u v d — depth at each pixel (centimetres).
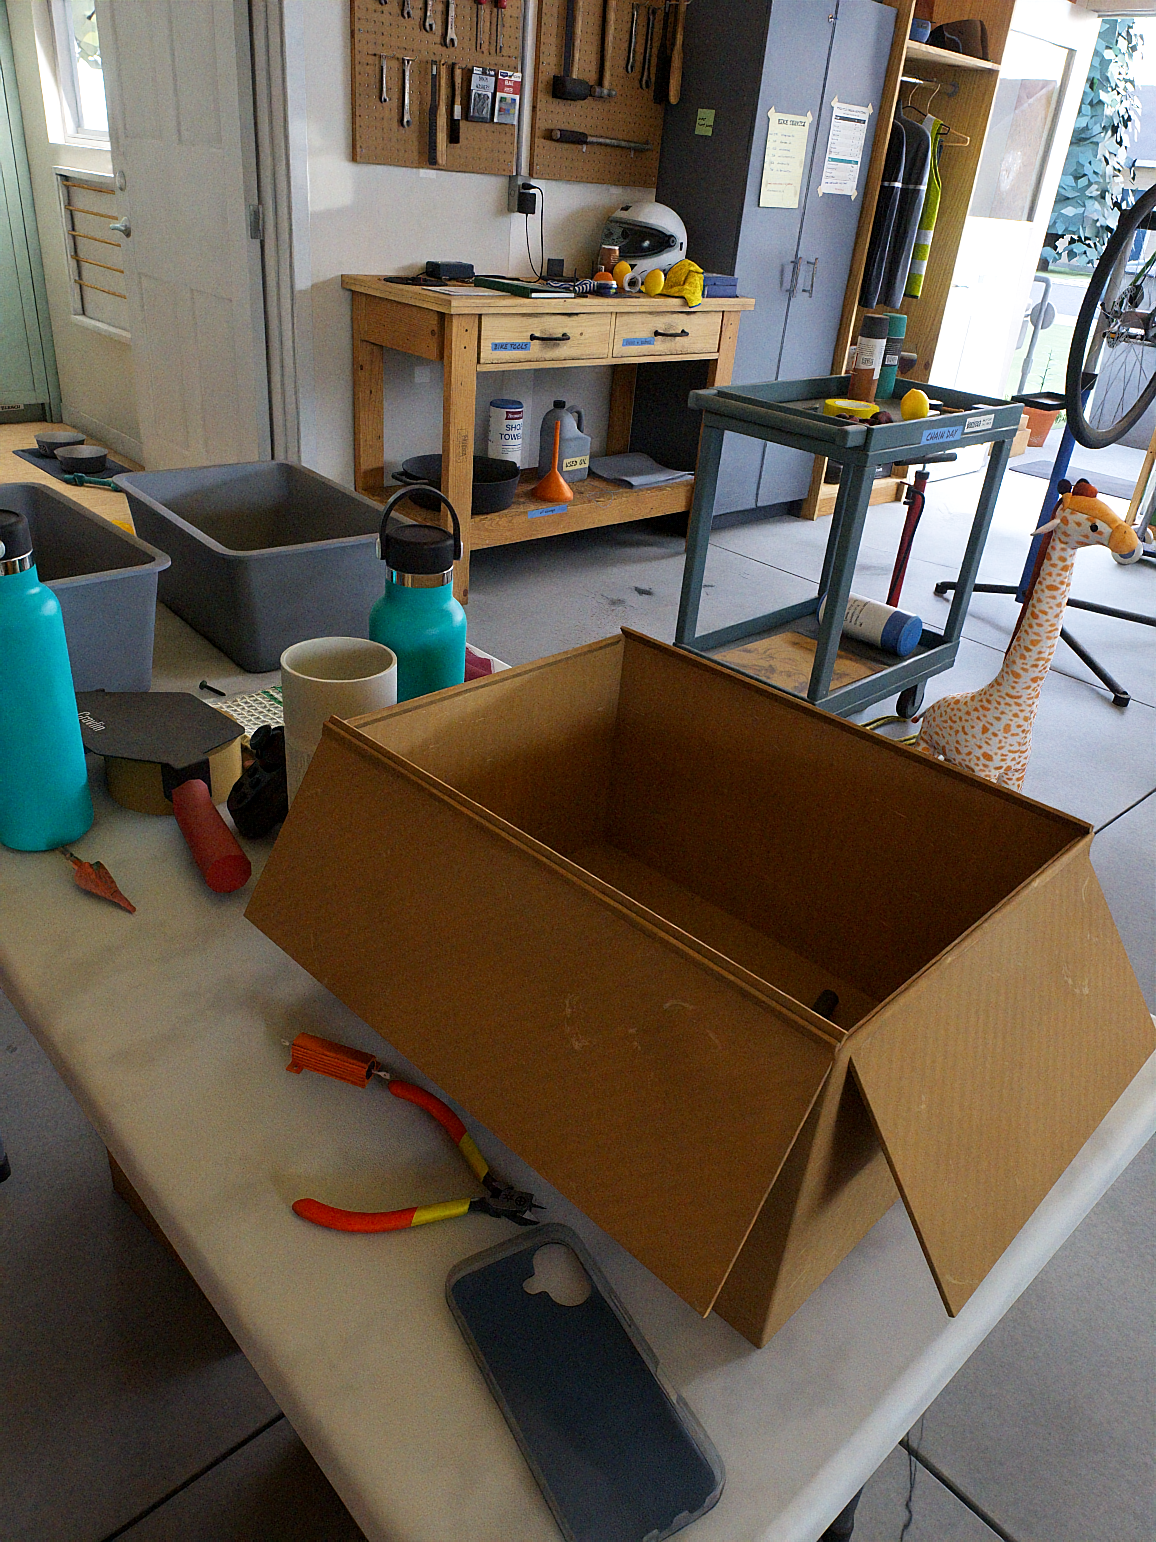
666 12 364.1
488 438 374.6
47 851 83.6
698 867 83.5
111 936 75.5
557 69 345.0
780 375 419.9
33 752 79.0
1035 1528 116.9
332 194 314.5
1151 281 651.5
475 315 303.1
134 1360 124.4
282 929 63.2
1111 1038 57.7
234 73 298.7
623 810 87.5
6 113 443.6
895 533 463.1
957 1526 116.4
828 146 386.5
